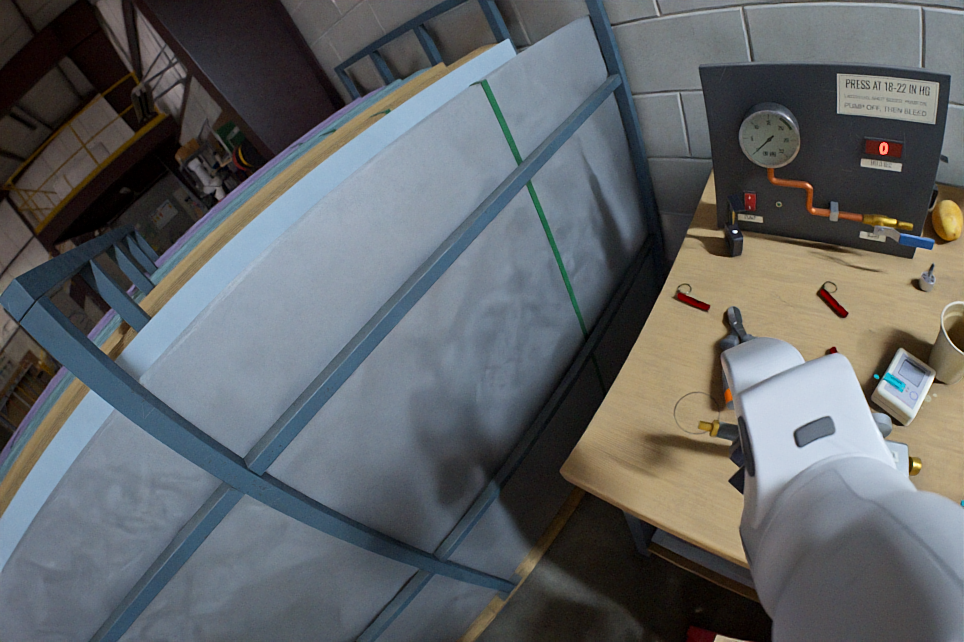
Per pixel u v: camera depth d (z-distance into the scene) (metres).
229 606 0.435
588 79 0.811
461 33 1.125
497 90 0.628
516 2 0.924
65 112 8.134
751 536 0.128
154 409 0.329
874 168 0.361
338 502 0.557
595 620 0.855
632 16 0.759
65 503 0.276
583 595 0.932
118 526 0.323
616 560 0.971
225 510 0.397
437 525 0.734
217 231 0.859
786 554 0.094
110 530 0.315
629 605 0.846
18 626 0.186
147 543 0.350
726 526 0.332
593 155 0.870
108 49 5.260
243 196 1.013
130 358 0.530
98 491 0.308
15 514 0.356
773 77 0.405
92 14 4.746
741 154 0.530
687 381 0.494
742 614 0.660
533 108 0.698
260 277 0.429
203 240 0.839
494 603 0.986
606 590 0.913
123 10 3.229
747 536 0.134
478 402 0.741
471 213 0.624
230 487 0.401
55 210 4.294
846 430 0.114
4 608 0.179
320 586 0.553
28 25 3.550
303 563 0.524
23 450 0.541
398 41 1.317
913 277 0.360
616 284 1.067
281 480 0.484
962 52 0.246
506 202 0.642
